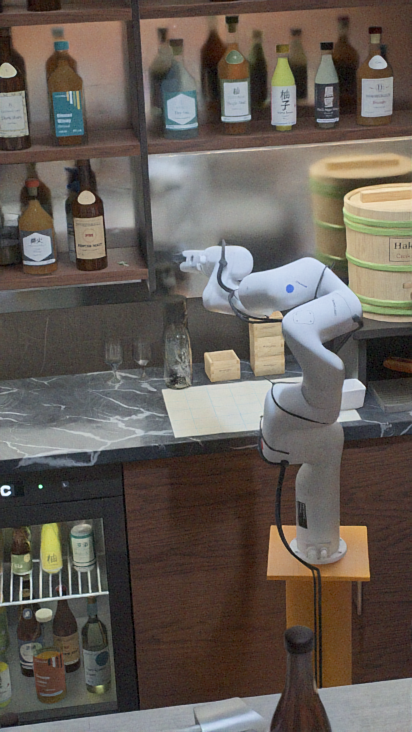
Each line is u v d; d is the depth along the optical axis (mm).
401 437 3032
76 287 3307
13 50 3058
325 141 3023
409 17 3165
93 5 2951
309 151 3258
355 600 3179
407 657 3282
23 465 2907
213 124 3177
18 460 2900
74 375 3392
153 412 3121
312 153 3261
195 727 1917
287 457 2502
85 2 3040
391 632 3245
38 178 3184
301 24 3133
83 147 2951
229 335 3425
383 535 3130
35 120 3128
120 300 3338
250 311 2527
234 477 3009
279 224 3321
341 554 2602
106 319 3357
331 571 2557
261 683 3247
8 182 3177
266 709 1997
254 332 3281
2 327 3324
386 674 3293
